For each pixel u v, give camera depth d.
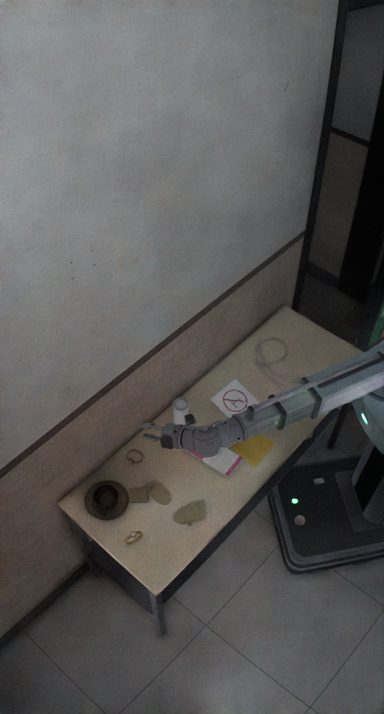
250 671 2.252
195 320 2.091
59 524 2.115
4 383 1.463
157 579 1.819
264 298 2.470
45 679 2.219
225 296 2.174
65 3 0.979
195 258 1.865
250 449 2.149
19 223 1.221
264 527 2.717
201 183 1.664
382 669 2.223
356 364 1.627
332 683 2.198
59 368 1.615
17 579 2.087
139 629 2.385
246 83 1.557
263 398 2.317
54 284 1.416
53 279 1.403
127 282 1.650
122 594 2.495
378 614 2.400
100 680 2.226
